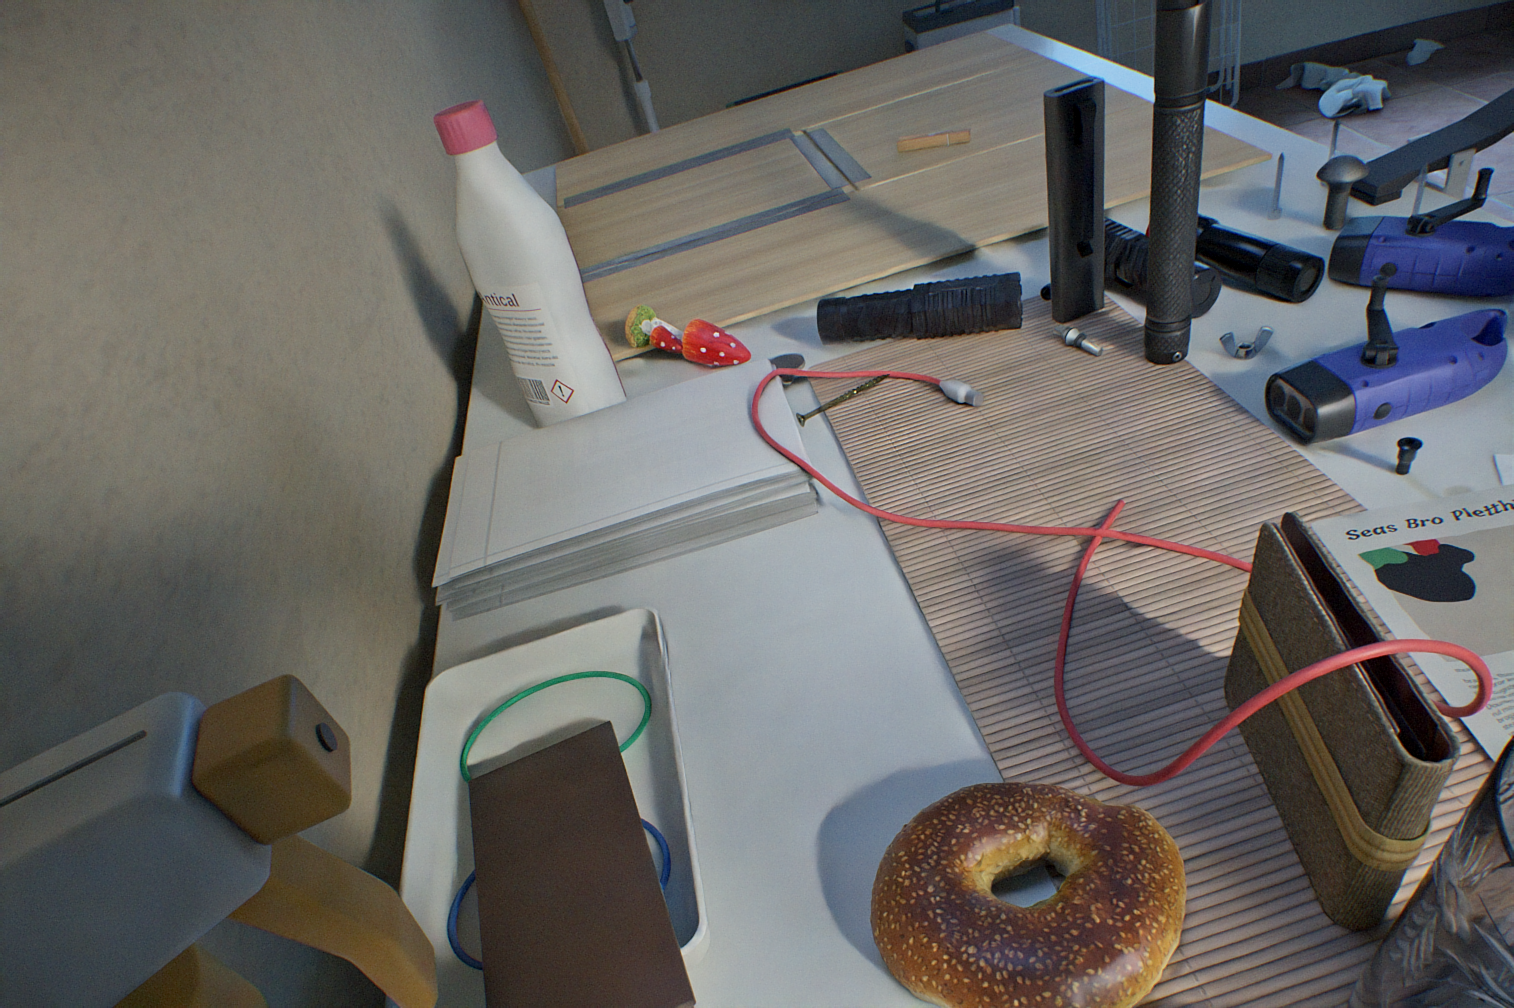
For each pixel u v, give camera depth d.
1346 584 0.276
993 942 0.286
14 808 0.113
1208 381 0.524
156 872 0.113
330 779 0.121
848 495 0.495
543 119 2.433
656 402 0.598
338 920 0.137
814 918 0.343
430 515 0.668
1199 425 0.497
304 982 0.360
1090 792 0.350
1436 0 3.129
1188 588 0.414
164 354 0.396
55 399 0.320
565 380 0.605
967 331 0.616
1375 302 0.471
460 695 0.468
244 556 0.411
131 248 0.394
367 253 0.703
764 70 3.076
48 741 0.274
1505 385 0.470
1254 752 0.342
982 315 0.603
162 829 0.110
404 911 0.155
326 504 0.508
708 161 1.022
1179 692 0.374
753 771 0.400
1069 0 3.028
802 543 0.506
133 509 0.345
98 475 0.331
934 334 0.625
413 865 0.380
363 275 0.679
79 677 0.294
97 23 0.414
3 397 0.296
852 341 0.663
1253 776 0.339
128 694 0.313
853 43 3.049
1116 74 0.971
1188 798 0.339
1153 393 0.528
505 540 0.519
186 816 0.111
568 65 3.000
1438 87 2.932
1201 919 0.306
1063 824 0.317
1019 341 0.604
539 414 0.642
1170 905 0.289
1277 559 0.298
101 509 0.328
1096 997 0.275
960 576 0.453
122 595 0.325
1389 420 0.458
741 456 0.525
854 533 0.502
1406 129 2.750
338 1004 0.377
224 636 0.378
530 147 1.955
